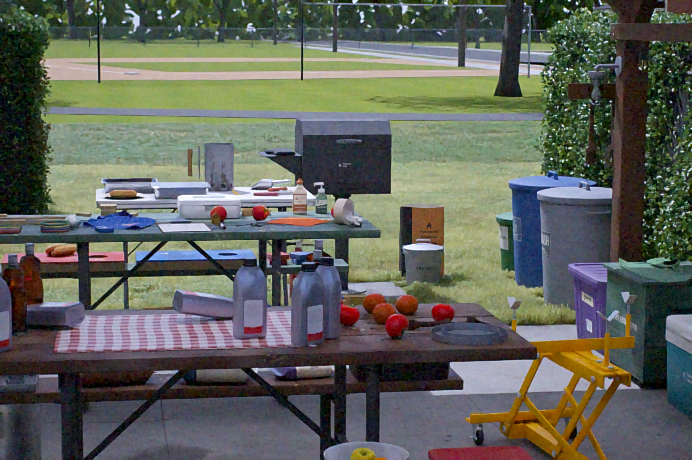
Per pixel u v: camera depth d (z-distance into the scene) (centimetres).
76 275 755.3
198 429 627.7
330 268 444.2
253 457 587.5
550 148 1100.0
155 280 976.4
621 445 607.6
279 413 654.4
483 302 905.2
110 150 1987.8
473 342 437.1
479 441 604.3
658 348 697.2
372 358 428.1
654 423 641.7
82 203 1379.3
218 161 862.2
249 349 430.1
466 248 1118.0
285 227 691.1
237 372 514.4
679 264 726.7
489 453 411.1
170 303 898.5
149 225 694.1
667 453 596.5
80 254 668.4
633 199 827.2
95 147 2021.4
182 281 971.7
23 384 503.9
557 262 899.9
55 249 763.2
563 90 1070.7
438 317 464.9
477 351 432.7
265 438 614.6
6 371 412.3
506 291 934.3
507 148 2053.6
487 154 1968.3
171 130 2371.2
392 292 954.1
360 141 922.7
